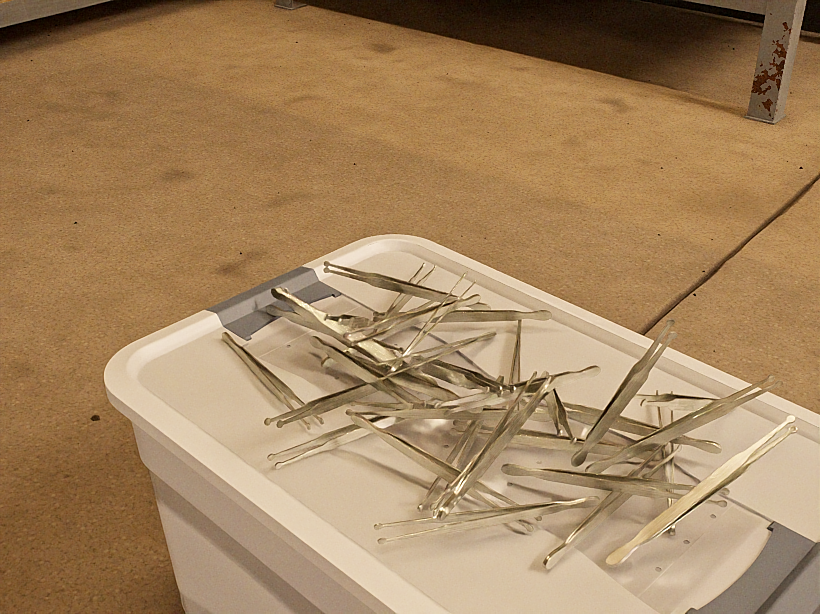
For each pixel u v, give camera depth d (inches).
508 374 28.24
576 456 24.60
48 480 38.99
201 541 27.78
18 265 53.63
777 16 68.26
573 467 24.99
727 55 85.11
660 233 56.98
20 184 62.46
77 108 73.90
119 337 47.66
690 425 24.56
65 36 89.38
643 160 65.90
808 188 62.50
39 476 39.19
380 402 26.01
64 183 62.60
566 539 22.16
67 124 71.16
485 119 72.18
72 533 36.54
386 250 34.15
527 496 24.08
